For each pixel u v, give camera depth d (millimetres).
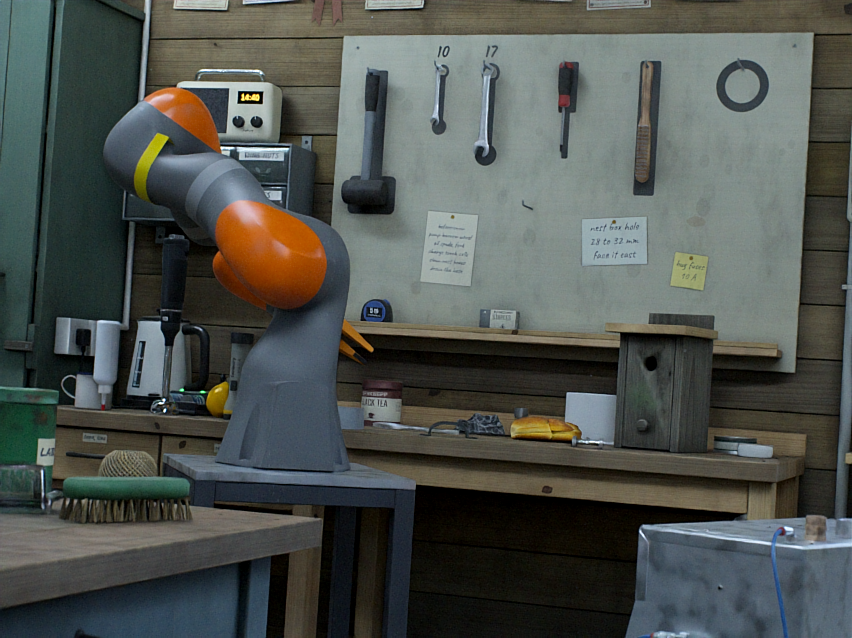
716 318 3611
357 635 3774
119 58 4031
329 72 3970
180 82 3980
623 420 3358
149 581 1852
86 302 3938
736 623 1935
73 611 1699
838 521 2079
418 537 3830
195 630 1980
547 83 3766
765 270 3582
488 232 3791
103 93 3967
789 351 3556
